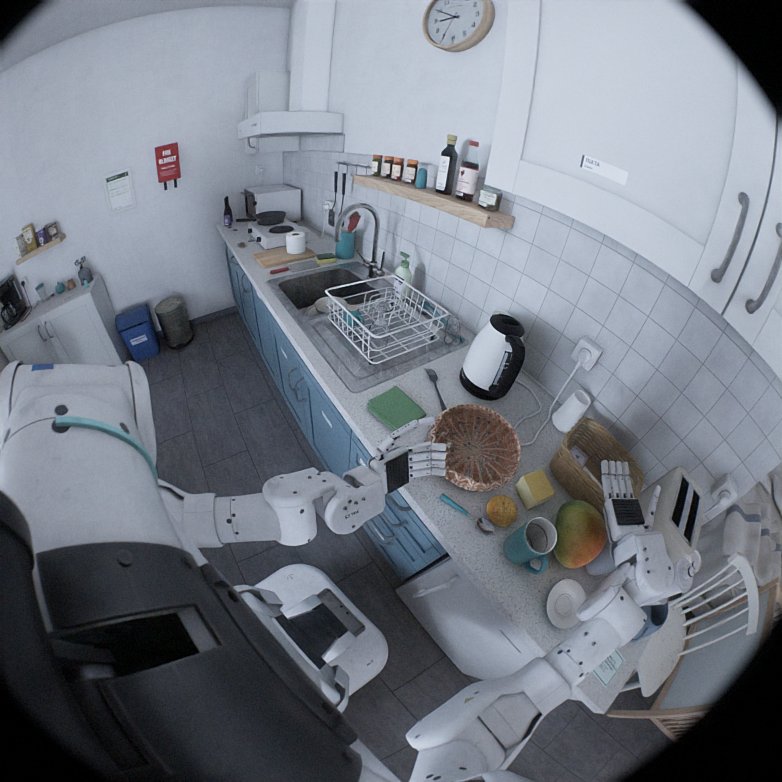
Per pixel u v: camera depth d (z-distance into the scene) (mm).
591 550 380
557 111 292
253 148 1578
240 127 1299
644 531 297
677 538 281
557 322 749
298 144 1668
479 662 580
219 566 1093
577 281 649
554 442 700
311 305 1425
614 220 305
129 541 70
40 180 879
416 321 1043
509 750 103
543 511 551
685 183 176
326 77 1116
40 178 870
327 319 1056
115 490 83
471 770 70
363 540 1287
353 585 1113
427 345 984
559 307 728
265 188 1898
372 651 652
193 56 1017
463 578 518
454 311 1115
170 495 369
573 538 414
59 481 64
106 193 1320
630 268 499
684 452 443
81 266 1400
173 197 1694
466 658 657
